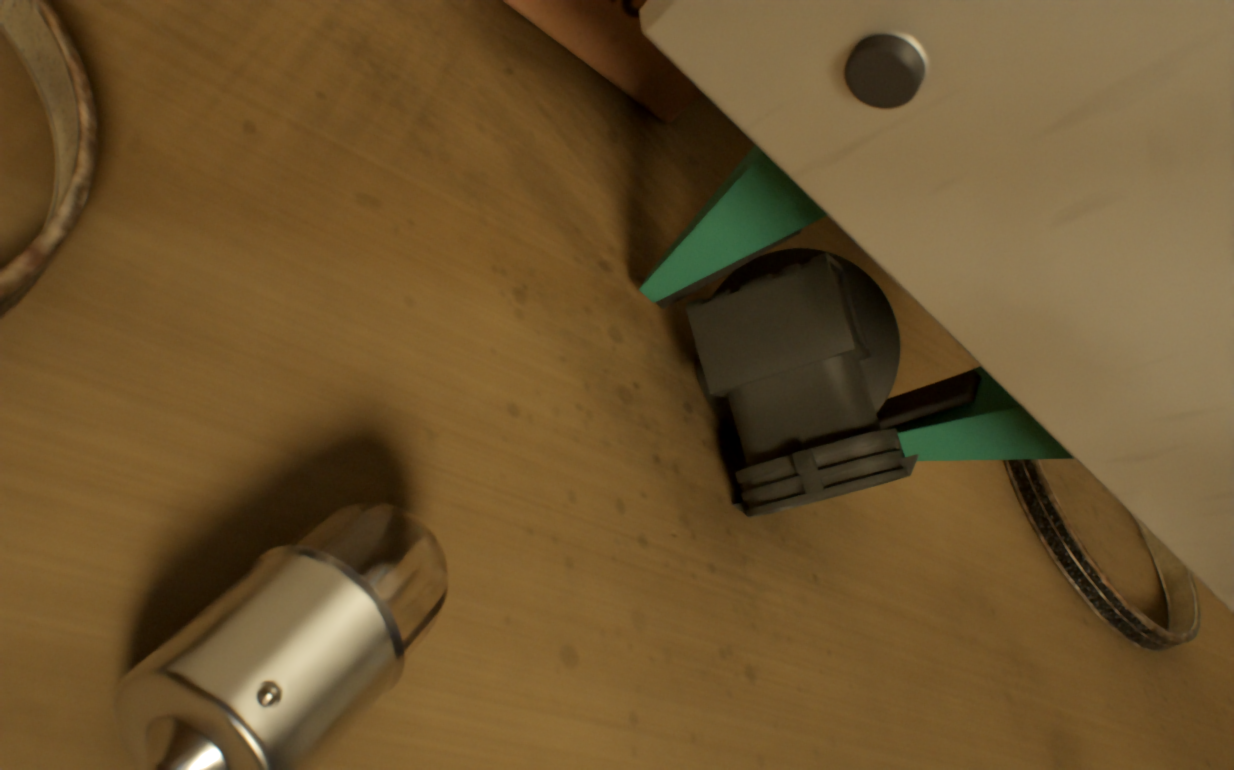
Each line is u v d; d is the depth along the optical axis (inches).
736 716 5.13
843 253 9.29
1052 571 8.63
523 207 6.27
